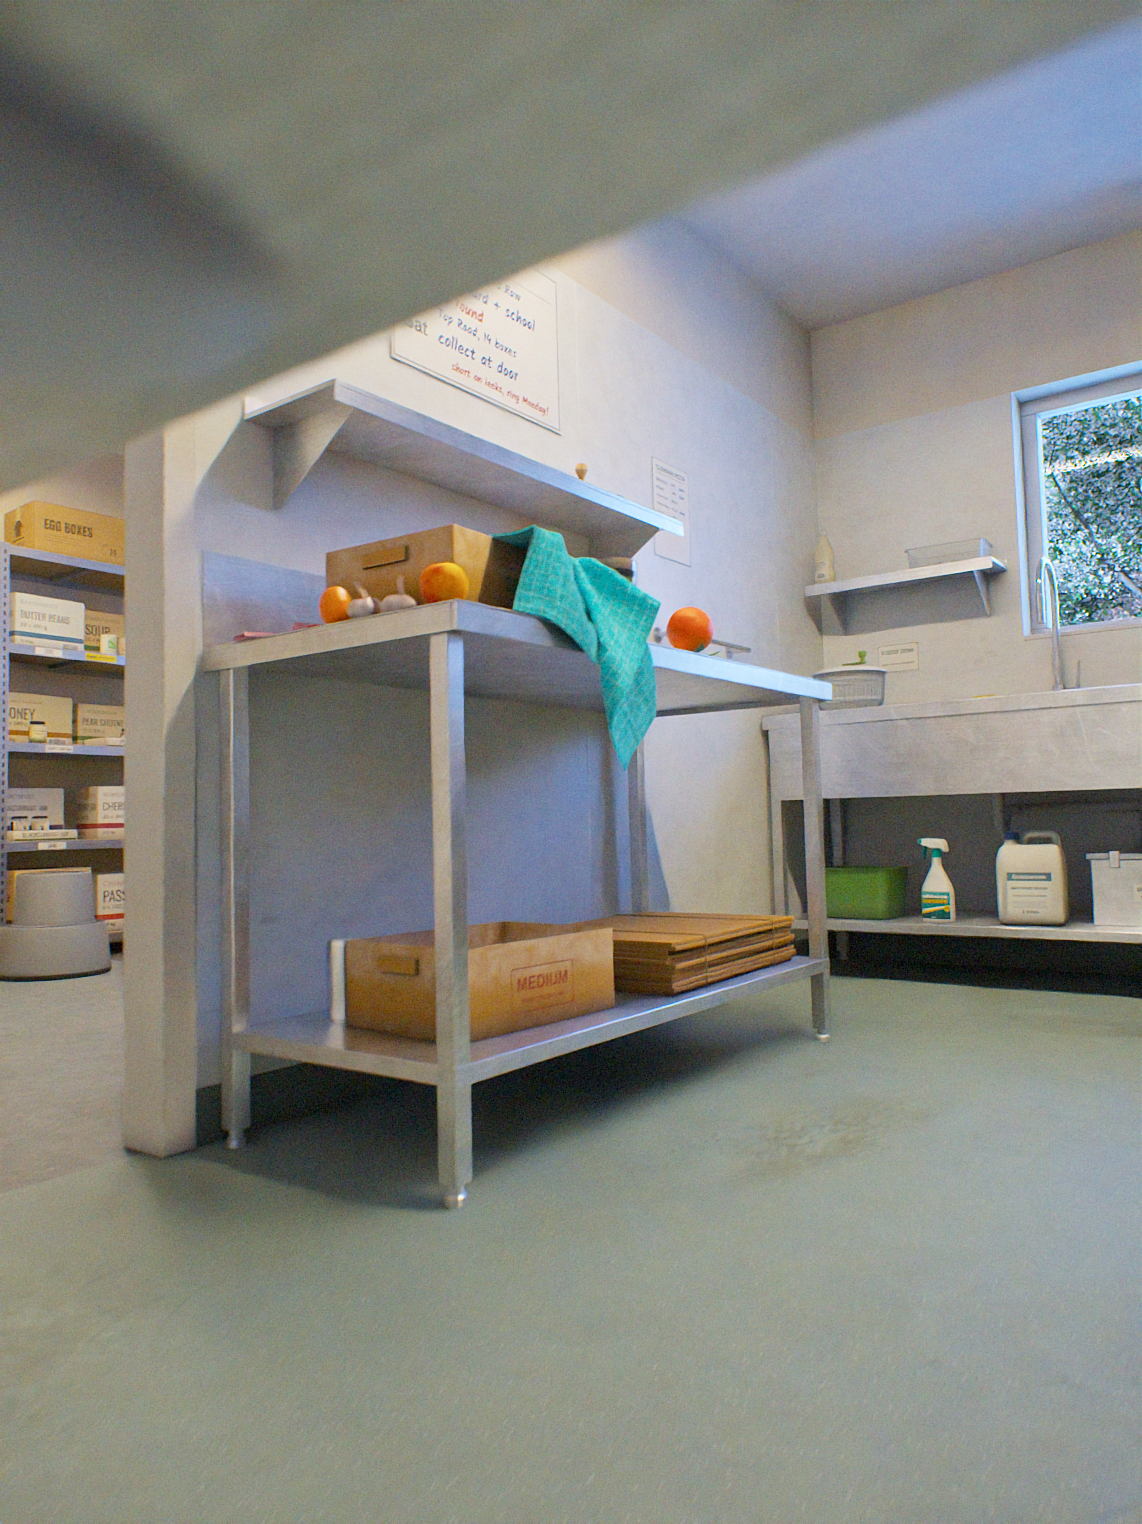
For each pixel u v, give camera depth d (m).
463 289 0.138
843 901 3.592
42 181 0.105
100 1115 2.068
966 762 3.263
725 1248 1.356
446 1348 1.114
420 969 1.747
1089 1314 1.155
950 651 3.892
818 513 4.223
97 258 0.111
